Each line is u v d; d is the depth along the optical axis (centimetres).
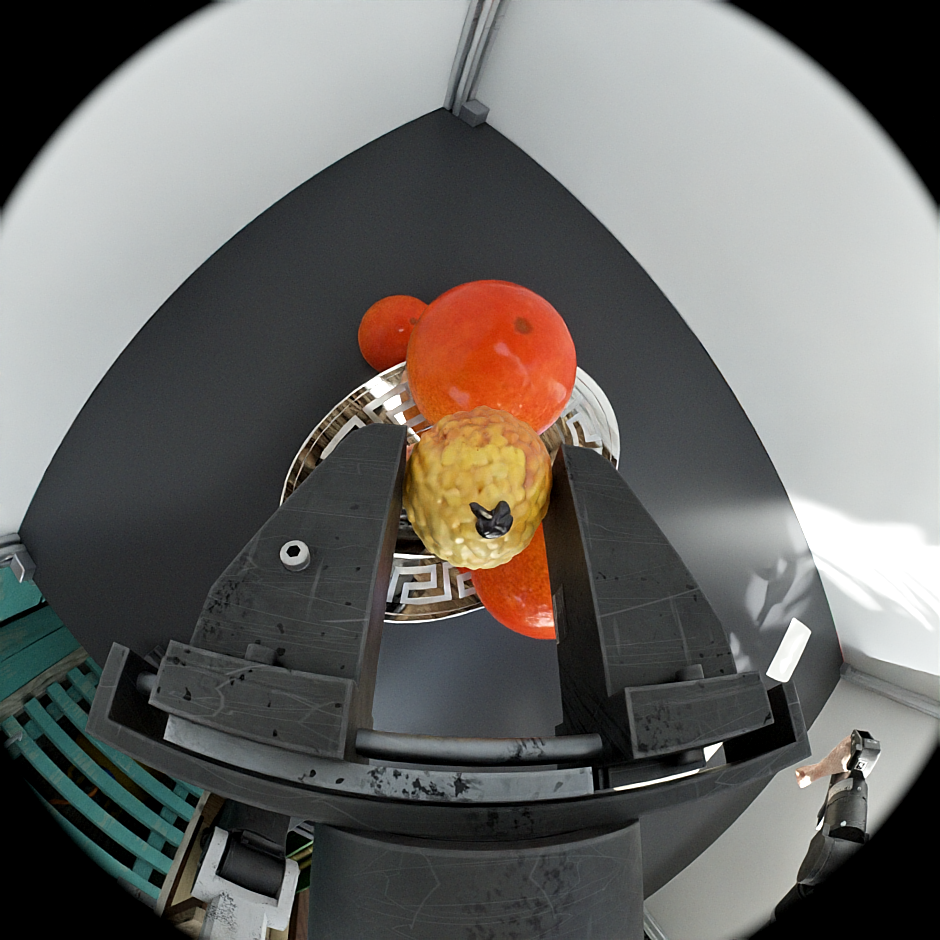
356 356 37.3
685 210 32.4
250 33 12.2
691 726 5.1
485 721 41.5
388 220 37.3
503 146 39.9
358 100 27.8
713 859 52.8
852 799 17.6
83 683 54.7
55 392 24.2
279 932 60.1
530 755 5.6
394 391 20.1
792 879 32.4
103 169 13.3
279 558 7.3
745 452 49.3
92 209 15.2
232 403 34.6
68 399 26.8
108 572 31.2
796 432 42.5
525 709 42.6
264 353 35.2
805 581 55.2
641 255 43.0
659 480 45.5
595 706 6.5
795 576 54.1
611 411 23.0
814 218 21.0
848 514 41.6
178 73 11.4
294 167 31.3
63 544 29.4
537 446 10.3
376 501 8.7
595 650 7.0
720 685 5.7
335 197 35.8
